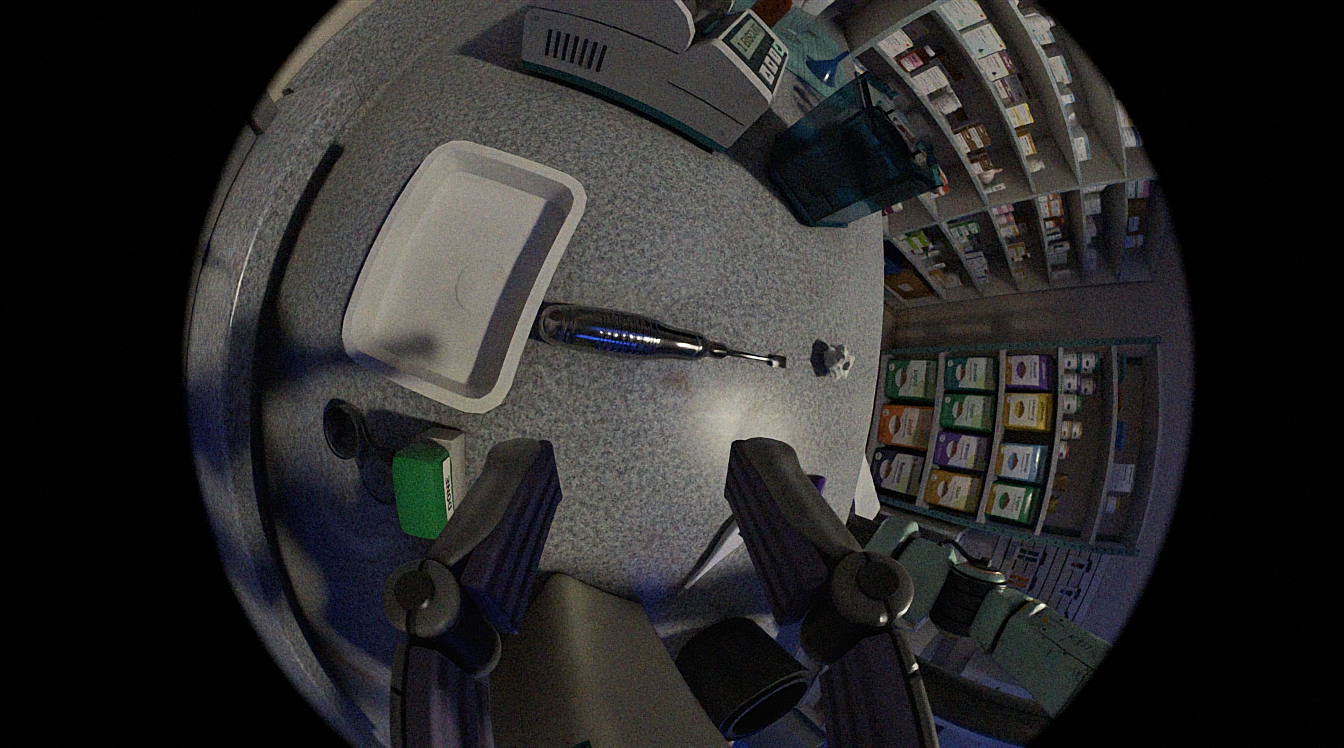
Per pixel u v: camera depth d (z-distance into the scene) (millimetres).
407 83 104
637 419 201
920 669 145
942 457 1157
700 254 222
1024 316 1010
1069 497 559
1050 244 673
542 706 75
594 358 190
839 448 289
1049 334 848
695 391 219
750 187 244
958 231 959
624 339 169
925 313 1687
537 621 139
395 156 117
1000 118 423
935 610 183
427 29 79
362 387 121
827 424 279
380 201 118
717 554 217
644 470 203
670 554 209
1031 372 792
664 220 210
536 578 166
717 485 227
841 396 289
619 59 142
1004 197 619
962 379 1148
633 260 200
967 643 704
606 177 191
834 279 287
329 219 95
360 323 107
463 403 132
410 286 135
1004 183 605
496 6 120
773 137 261
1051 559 514
